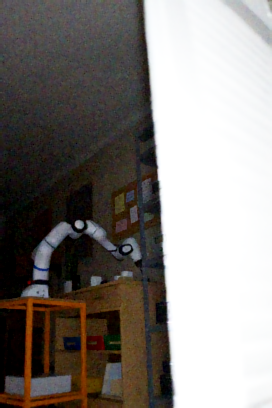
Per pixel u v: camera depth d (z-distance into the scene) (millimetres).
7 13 2131
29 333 1924
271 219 419
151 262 2012
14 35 2303
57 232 2474
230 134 436
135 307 2130
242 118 465
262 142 476
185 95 371
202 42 456
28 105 3036
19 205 5145
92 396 2170
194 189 325
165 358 2148
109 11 2173
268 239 396
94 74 2723
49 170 4210
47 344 2439
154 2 426
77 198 3740
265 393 325
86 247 3392
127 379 1920
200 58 439
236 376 280
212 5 551
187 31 431
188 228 303
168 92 365
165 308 1888
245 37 588
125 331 2023
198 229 309
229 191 386
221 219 338
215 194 345
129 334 2034
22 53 2464
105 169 3511
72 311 2468
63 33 2320
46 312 2524
